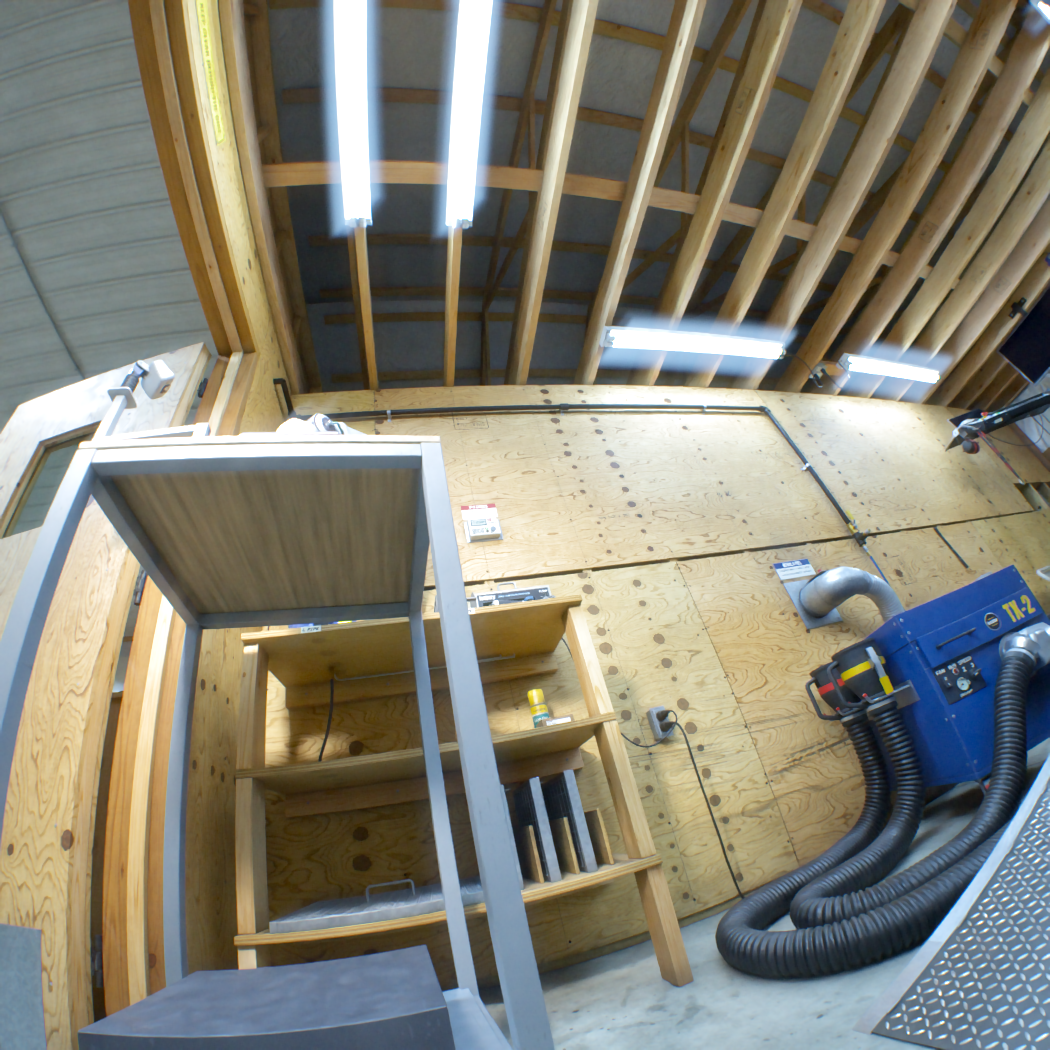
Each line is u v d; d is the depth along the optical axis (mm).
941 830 1040
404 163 1619
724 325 2478
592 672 1153
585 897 1160
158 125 936
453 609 530
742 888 1201
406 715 1405
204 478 640
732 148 1647
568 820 1037
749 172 3363
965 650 1097
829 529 2171
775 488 2288
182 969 561
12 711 348
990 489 2743
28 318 2327
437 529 593
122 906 638
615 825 1287
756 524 2109
